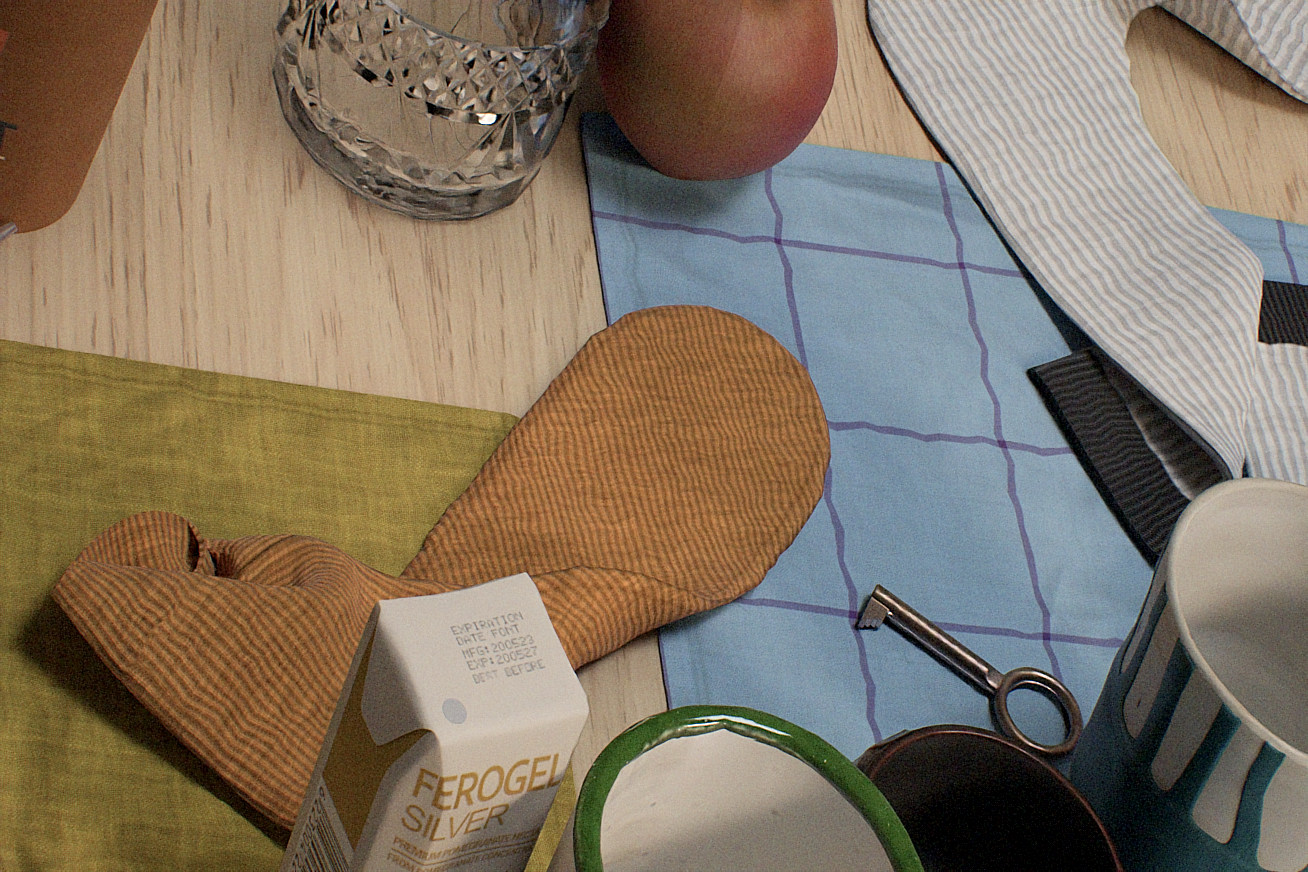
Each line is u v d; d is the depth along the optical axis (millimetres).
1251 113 1184
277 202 1011
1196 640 952
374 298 1002
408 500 962
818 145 1100
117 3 918
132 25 932
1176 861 904
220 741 882
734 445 1010
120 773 879
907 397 1049
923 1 1153
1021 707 993
